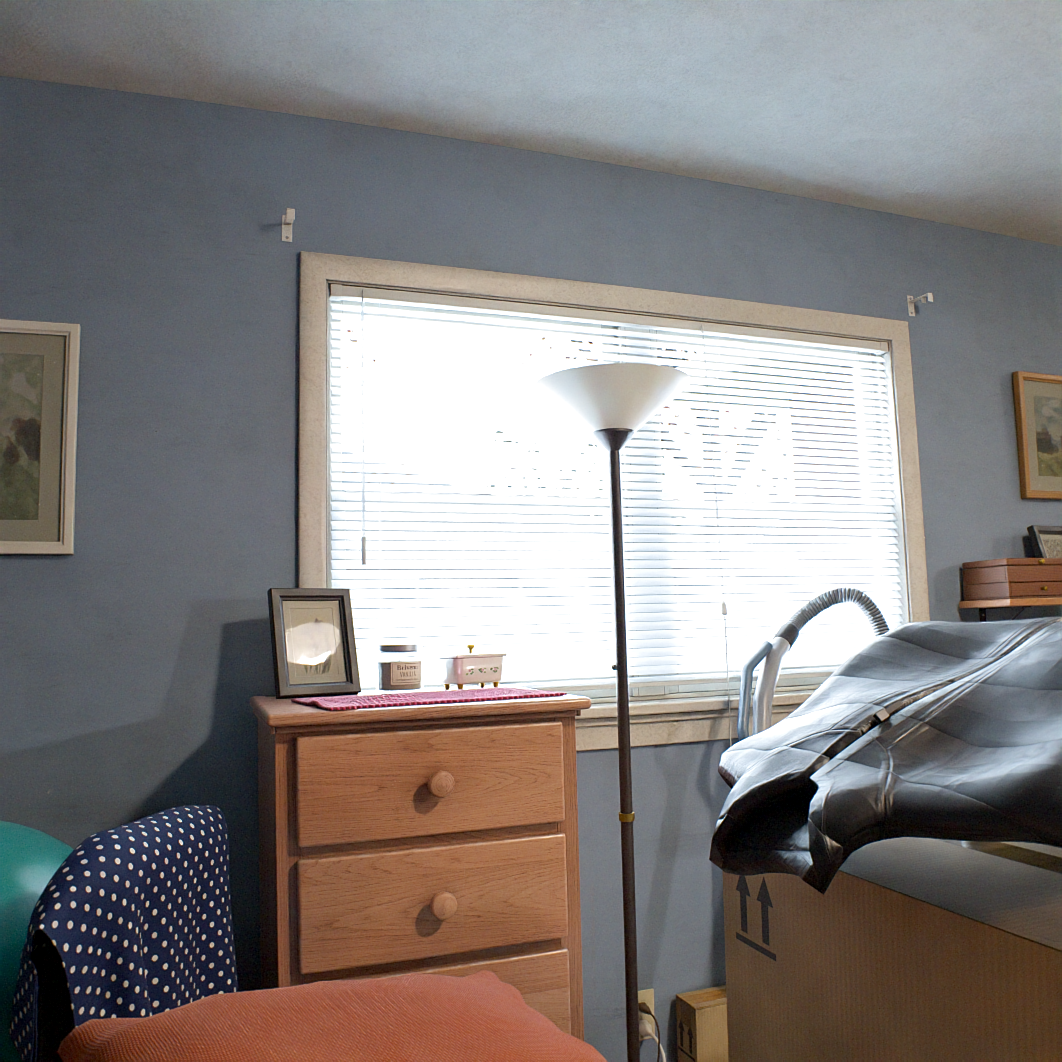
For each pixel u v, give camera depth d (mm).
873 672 1037
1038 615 2643
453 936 1497
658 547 2247
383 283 2055
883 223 2594
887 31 1775
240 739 1858
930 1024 750
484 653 1885
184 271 1915
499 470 2131
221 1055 624
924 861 891
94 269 1853
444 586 2049
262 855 1712
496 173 2189
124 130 1901
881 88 1976
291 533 1936
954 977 726
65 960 1066
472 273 2122
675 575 2252
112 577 1806
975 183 2425
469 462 2103
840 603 2316
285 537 1931
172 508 1859
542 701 1574
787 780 855
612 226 2283
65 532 1764
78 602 1780
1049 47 1818
